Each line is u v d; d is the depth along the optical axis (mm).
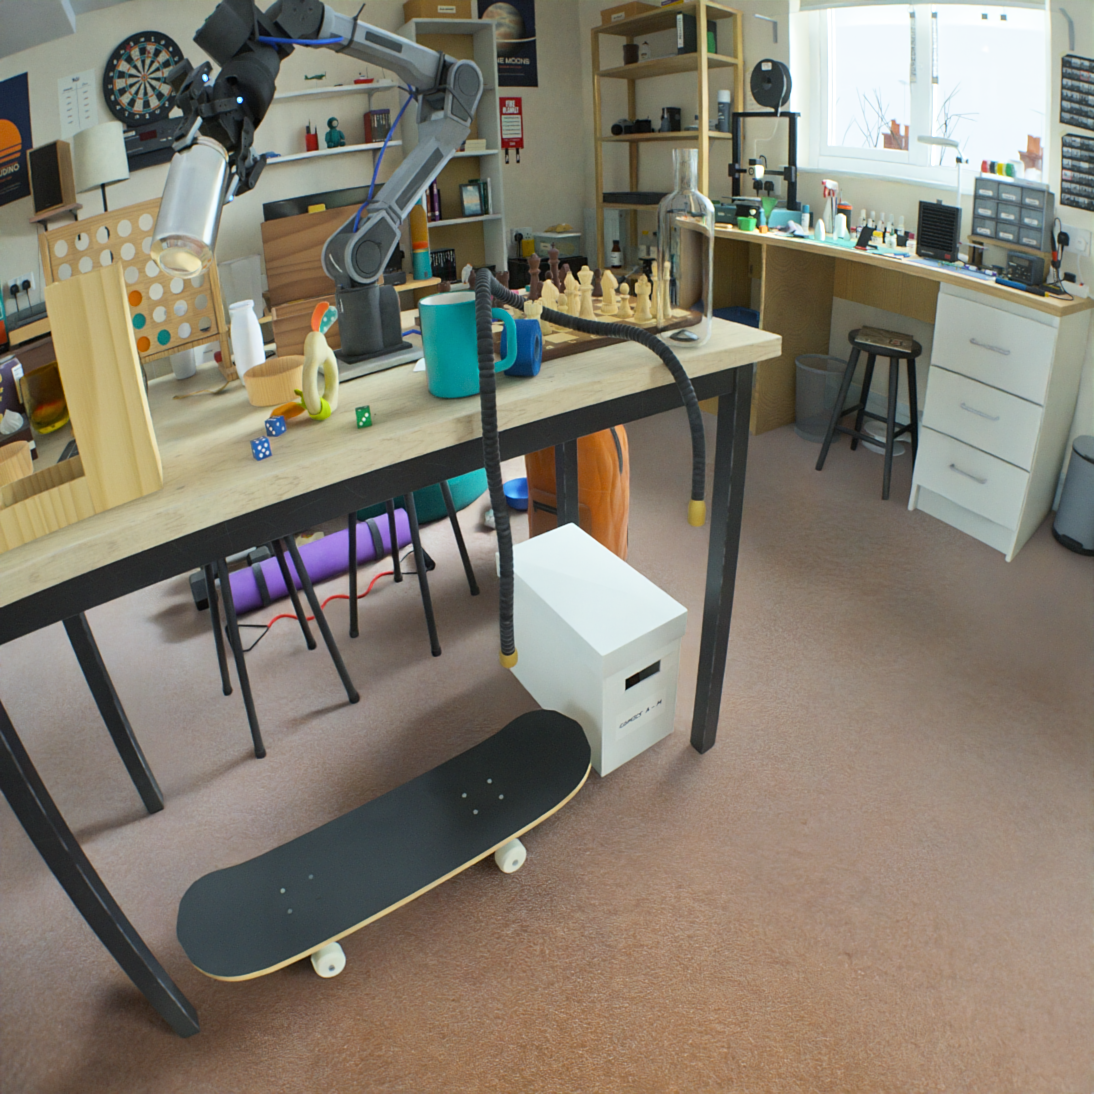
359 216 813
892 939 872
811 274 2523
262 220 3062
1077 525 1734
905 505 2095
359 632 1662
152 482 553
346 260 773
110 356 490
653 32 3099
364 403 721
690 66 2843
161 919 943
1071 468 1741
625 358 816
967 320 1669
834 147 2617
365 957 925
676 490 2258
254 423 697
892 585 1704
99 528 500
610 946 938
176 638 1655
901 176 2359
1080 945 749
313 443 625
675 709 1379
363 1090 740
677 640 1216
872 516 2042
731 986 857
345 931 870
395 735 1352
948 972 797
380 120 3067
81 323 463
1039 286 1593
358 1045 798
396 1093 740
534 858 1089
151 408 807
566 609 1214
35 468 659
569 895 1023
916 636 1509
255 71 575
